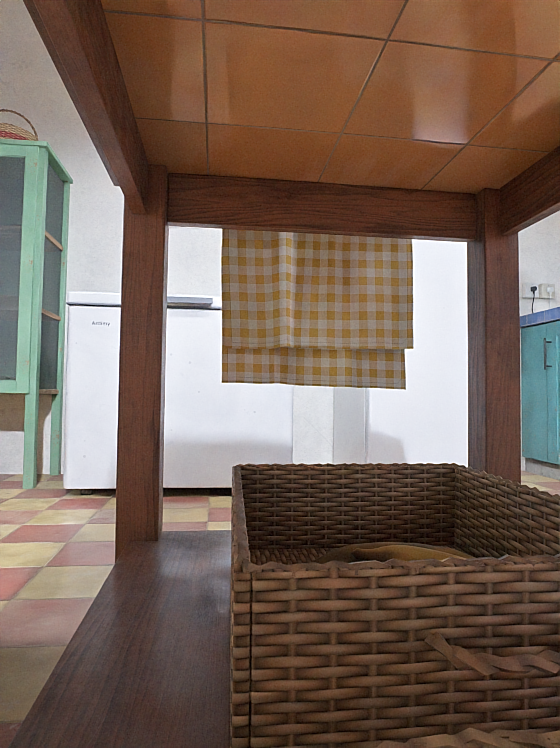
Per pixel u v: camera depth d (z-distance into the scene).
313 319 0.992
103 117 0.527
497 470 0.885
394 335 1.005
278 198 0.884
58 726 0.352
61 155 2.613
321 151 0.781
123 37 0.527
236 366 0.988
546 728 0.318
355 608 0.309
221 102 0.649
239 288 0.970
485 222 0.902
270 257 0.981
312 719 0.304
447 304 2.150
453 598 0.316
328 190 0.896
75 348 1.990
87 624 0.511
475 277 0.932
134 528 0.799
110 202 2.637
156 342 0.816
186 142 0.756
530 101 0.634
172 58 0.562
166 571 0.668
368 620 0.310
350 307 1.000
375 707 0.308
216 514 1.757
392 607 0.312
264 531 0.729
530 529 0.566
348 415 2.407
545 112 0.658
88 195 2.623
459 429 2.133
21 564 1.219
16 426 2.529
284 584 0.306
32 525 1.573
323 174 0.864
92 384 1.993
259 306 0.973
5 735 0.608
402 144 0.754
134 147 0.686
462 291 2.161
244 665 0.301
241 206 0.874
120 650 0.460
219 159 0.812
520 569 0.321
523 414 2.800
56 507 1.820
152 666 0.434
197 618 0.530
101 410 1.994
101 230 2.625
